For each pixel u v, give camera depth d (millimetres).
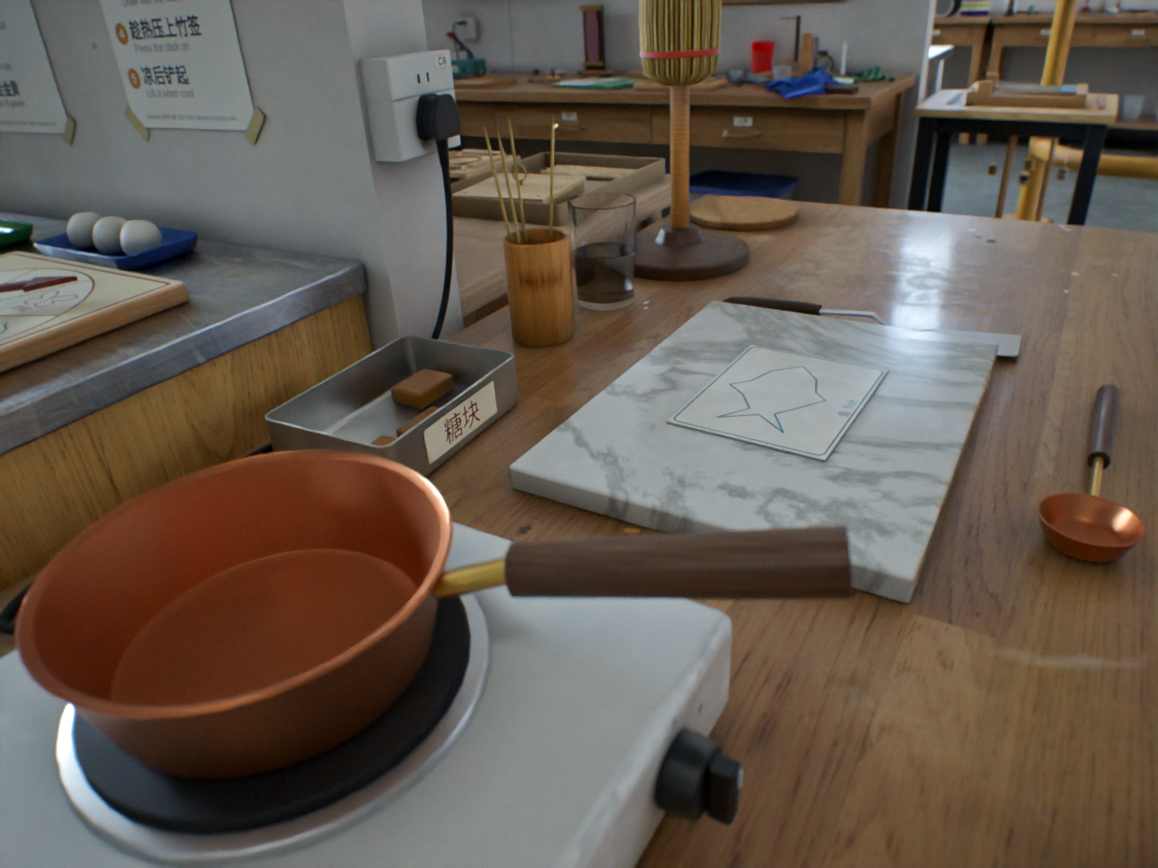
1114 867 309
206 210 899
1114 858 312
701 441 577
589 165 1404
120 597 329
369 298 825
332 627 334
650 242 1005
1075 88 2484
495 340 815
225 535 366
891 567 445
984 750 361
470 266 969
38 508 589
